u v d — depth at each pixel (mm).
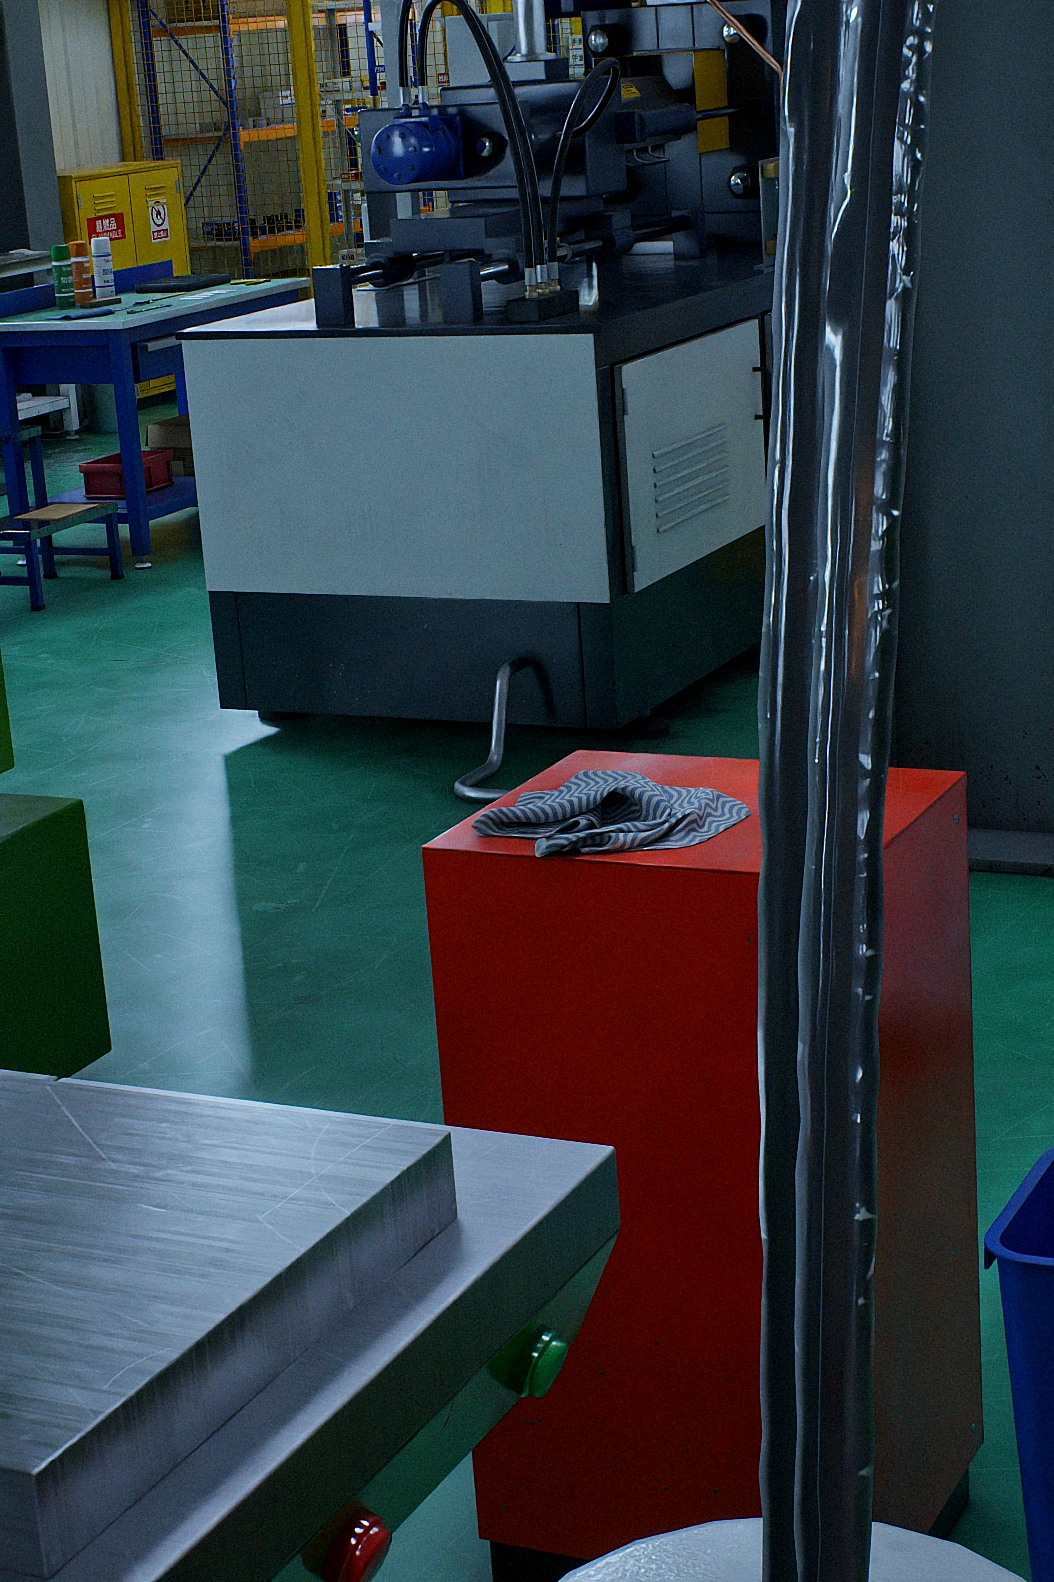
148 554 9394
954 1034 2986
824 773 816
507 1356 1743
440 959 2871
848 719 811
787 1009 927
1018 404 5335
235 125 13534
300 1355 1595
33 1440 1396
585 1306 1890
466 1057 2890
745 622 7068
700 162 7877
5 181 12312
